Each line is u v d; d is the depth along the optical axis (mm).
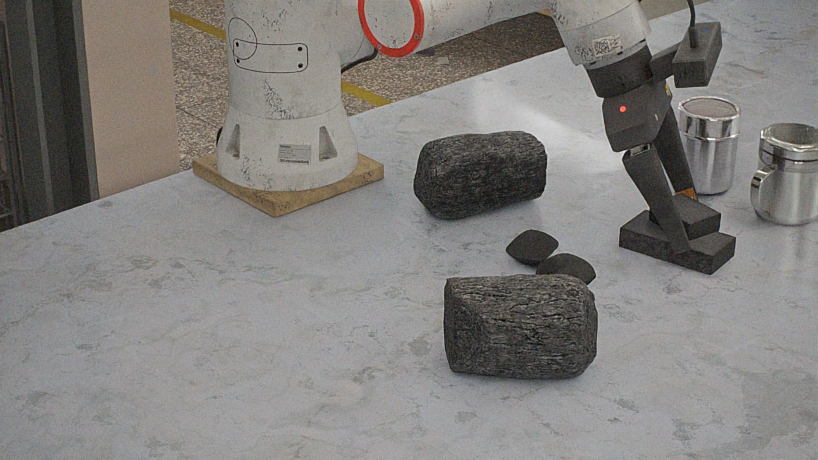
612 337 1273
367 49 1528
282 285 1353
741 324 1294
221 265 1387
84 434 1136
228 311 1310
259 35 1438
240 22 1444
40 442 1125
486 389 1199
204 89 4082
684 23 2032
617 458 1113
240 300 1328
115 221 1470
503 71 1854
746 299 1334
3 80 2263
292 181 1490
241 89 1478
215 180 1540
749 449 1123
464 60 4296
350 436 1138
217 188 1540
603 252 1415
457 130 1682
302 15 1432
